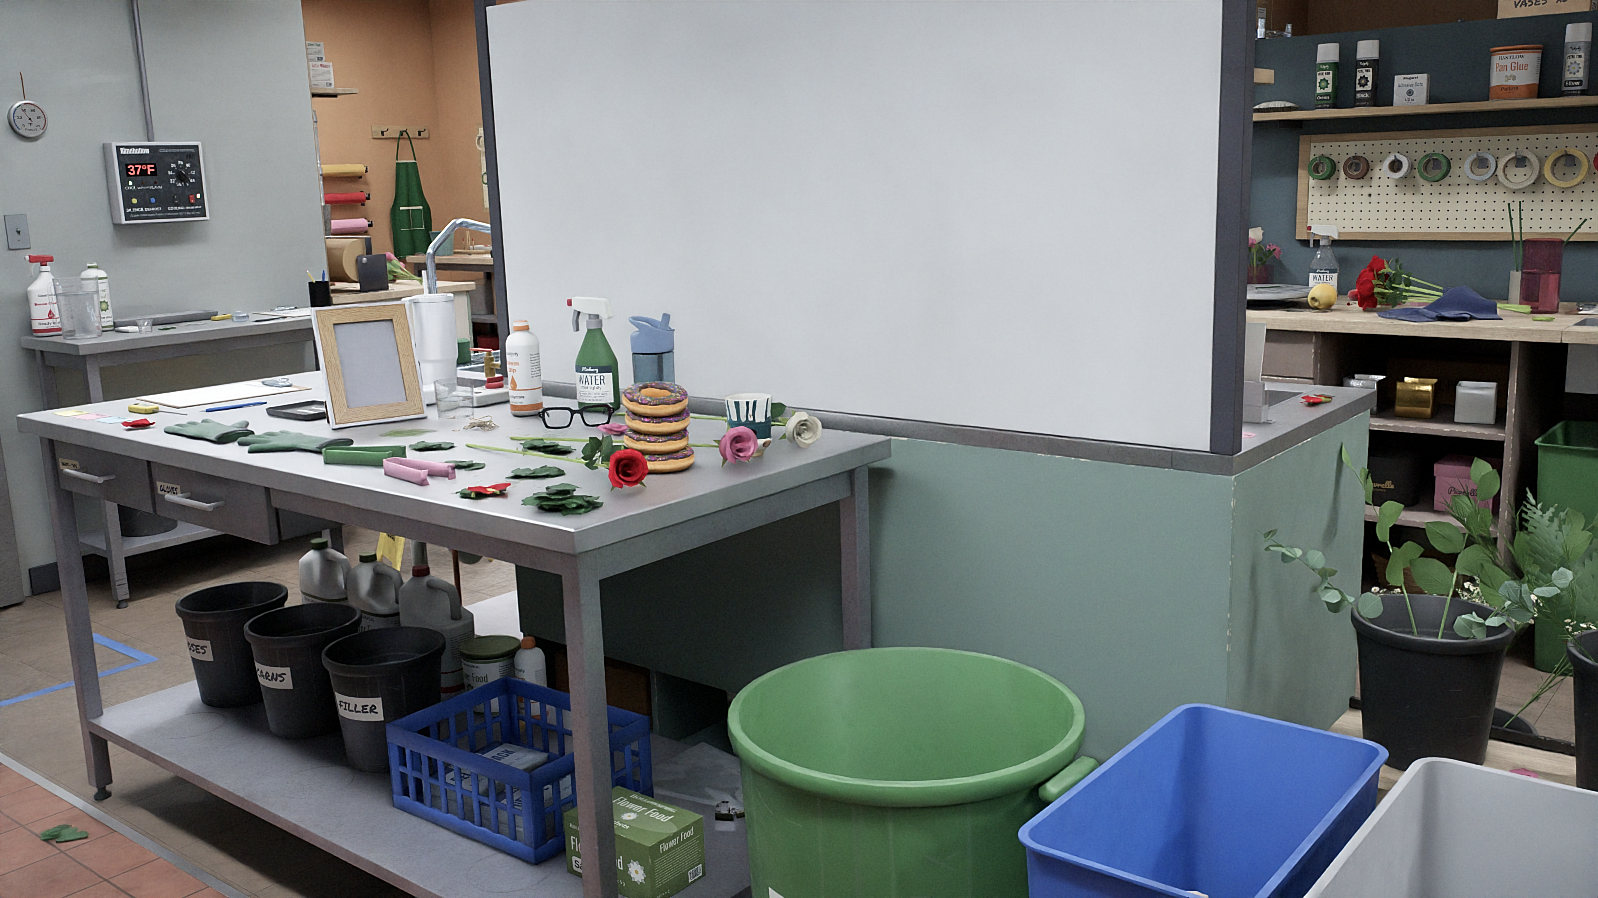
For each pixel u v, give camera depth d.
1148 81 2.055
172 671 3.943
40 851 2.885
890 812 1.696
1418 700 2.156
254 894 2.682
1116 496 2.205
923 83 2.303
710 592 2.835
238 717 3.059
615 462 2.025
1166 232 2.078
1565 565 2.196
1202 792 1.902
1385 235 4.234
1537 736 2.273
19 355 4.629
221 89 5.086
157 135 4.918
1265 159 4.455
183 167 4.927
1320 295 3.939
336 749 2.868
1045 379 2.254
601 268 2.878
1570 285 3.965
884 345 2.448
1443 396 3.992
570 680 1.946
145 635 4.271
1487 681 2.144
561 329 2.991
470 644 3.049
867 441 2.371
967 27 2.233
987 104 2.234
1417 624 2.334
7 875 2.788
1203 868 1.917
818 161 2.471
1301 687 2.434
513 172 3.002
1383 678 2.191
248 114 5.177
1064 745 1.774
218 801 3.095
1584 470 3.443
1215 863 1.906
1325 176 4.261
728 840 2.422
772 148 2.532
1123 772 1.738
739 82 2.555
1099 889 1.477
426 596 3.121
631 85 2.732
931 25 2.274
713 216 2.654
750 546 2.739
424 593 3.119
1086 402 2.213
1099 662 2.278
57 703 3.723
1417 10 6.064
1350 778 1.770
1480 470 2.433
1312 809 1.808
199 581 4.843
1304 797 1.812
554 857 2.381
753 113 2.547
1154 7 2.030
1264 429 2.264
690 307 2.734
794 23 2.451
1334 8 6.281
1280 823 1.838
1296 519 2.322
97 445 2.722
